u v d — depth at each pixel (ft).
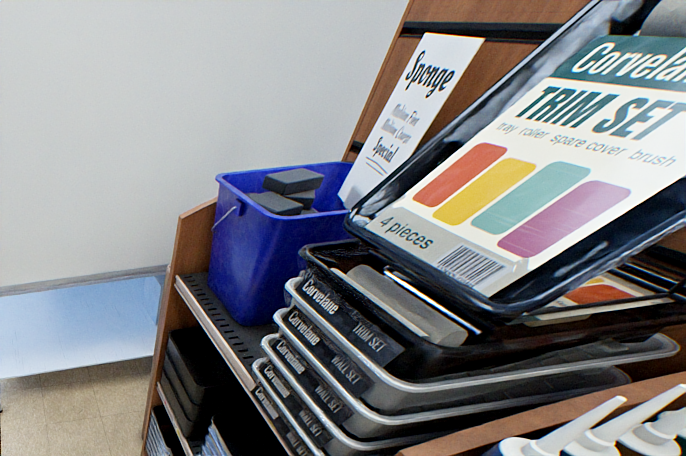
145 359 7.624
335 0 3.450
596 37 1.264
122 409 6.709
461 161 1.452
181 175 4.324
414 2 2.395
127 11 3.258
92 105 3.697
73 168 4.072
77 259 4.847
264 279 2.597
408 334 1.315
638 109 1.128
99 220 4.532
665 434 1.206
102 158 4.052
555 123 1.269
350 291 1.525
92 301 7.836
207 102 3.850
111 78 3.571
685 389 1.040
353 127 4.278
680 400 1.344
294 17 3.486
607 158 1.143
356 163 2.780
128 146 4.013
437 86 2.081
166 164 4.210
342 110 4.129
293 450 2.060
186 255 3.433
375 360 1.465
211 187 4.484
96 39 3.353
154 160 4.158
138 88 3.664
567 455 1.245
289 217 2.239
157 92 3.715
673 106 1.075
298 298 1.838
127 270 5.113
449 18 2.223
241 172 2.862
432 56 2.174
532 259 1.196
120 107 3.750
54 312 7.620
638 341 1.521
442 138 1.521
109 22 3.288
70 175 4.117
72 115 3.727
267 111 4.007
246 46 3.578
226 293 3.061
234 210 2.627
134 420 6.517
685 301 1.395
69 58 3.414
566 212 1.172
